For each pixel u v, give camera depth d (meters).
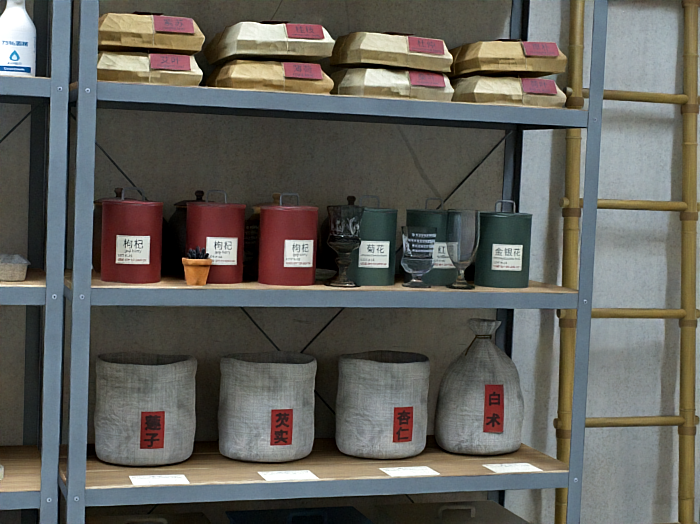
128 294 2.796
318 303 2.928
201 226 2.942
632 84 3.631
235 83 2.904
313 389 3.152
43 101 3.140
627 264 3.670
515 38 3.505
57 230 2.737
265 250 2.984
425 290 3.005
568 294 3.117
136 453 2.983
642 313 3.571
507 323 3.564
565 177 3.513
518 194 3.514
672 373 3.742
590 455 3.682
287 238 2.961
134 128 3.221
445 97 3.061
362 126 3.400
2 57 2.773
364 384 3.159
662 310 3.593
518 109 3.039
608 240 3.646
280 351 3.255
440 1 3.439
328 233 3.245
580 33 3.501
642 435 3.728
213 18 3.259
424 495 3.536
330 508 3.382
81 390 2.778
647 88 3.646
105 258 2.886
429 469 3.103
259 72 2.922
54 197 2.730
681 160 3.697
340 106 2.907
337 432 3.234
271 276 2.975
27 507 2.766
